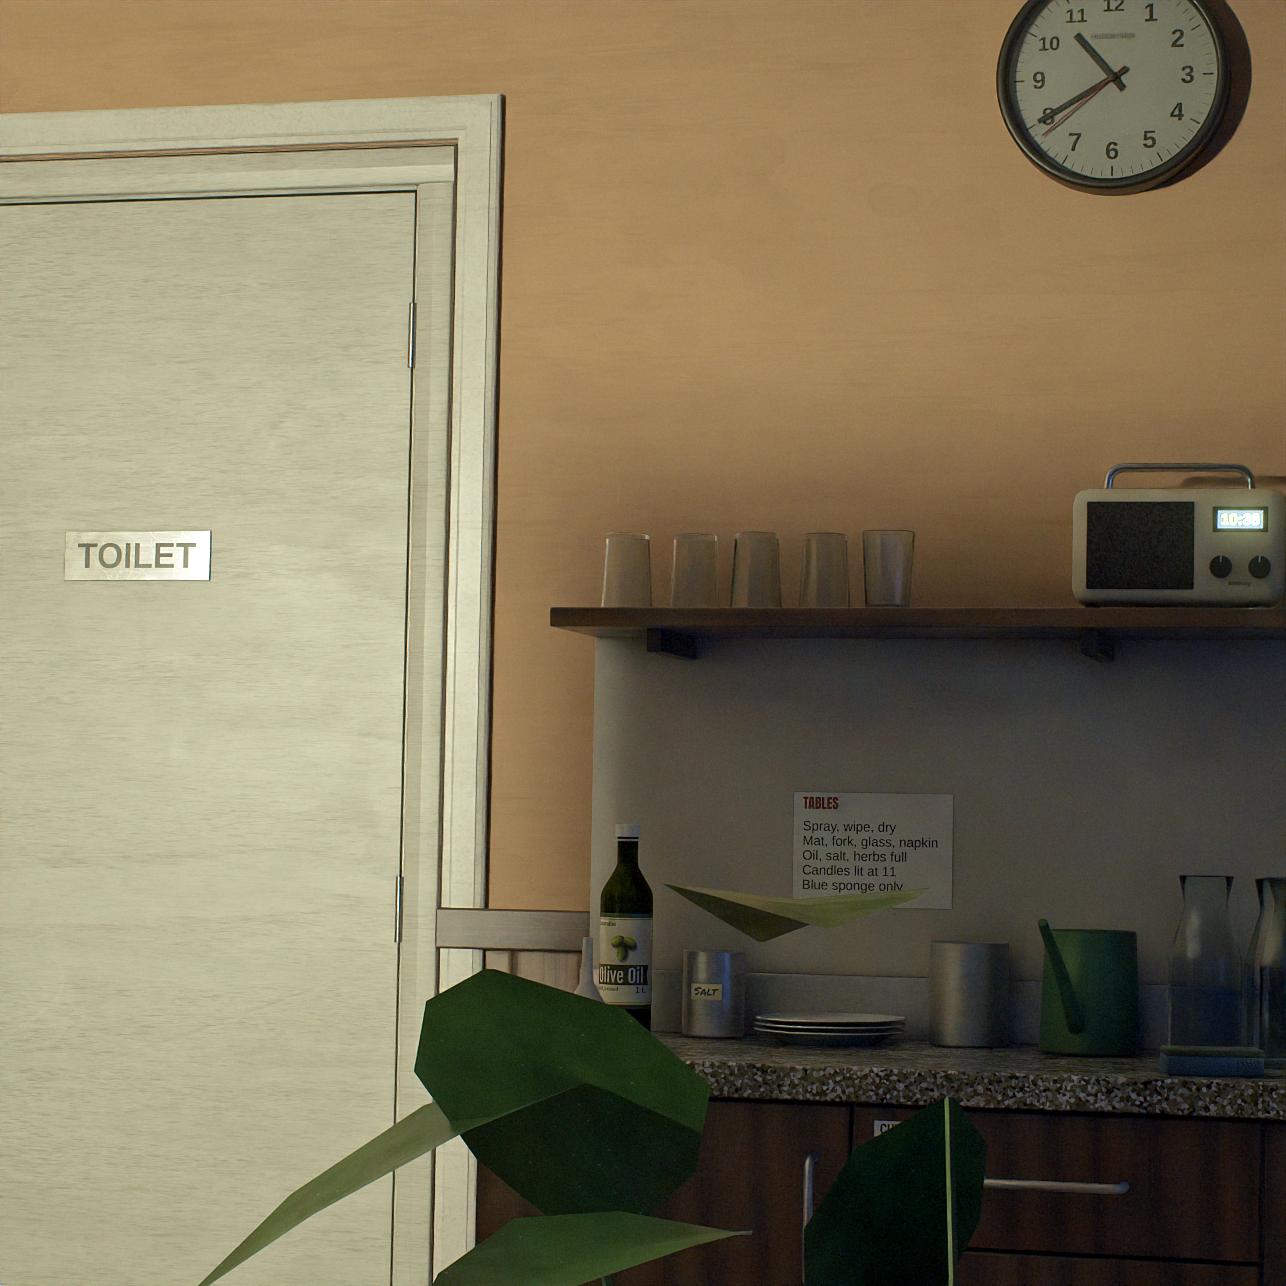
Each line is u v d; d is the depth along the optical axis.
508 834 4.331
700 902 1.169
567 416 4.345
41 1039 4.495
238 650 4.456
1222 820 4.064
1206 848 4.067
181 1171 4.432
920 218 4.239
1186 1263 3.563
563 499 4.339
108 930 4.480
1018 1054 3.909
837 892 4.180
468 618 4.344
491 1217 3.763
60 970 4.494
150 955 4.462
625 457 4.321
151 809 4.474
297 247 4.469
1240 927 4.051
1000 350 4.203
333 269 4.454
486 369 4.360
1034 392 4.188
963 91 4.235
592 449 4.333
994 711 4.145
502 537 4.358
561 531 4.338
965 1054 3.891
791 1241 3.673
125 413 4.519
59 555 4.531
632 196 4.340
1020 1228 3.609
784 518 4.262
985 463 4.199
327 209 4.461
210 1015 4.435
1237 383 4.124
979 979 4.006
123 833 4.483
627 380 4.327
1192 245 4.148
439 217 4.402
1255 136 4.136
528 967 4.310
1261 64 4.140
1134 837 4.091
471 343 4.366
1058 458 4.176
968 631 4.010
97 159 4.535
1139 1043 3.932
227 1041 4.427
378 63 4.442
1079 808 4.110
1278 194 4.125
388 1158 0.931
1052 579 4.168
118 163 4.526
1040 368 4.188
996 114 4.222
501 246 4.382
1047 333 4.189
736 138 4.308
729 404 4.290
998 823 4.135
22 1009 4.505
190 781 4.462
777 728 4.214
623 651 4.273
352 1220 4.367
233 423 4.477
